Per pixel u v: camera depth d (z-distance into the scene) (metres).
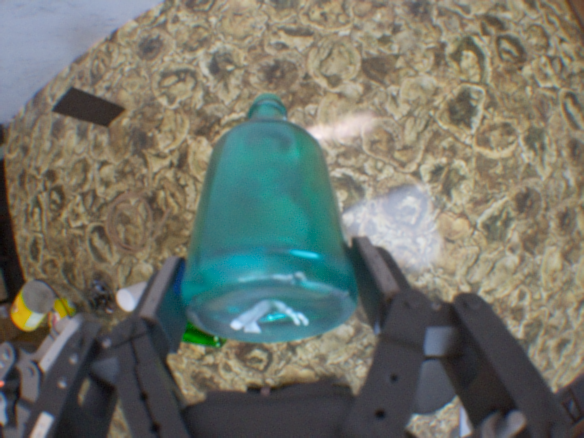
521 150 0.445
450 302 0.079
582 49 0.378
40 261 0.649
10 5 0.269
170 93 0.543
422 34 0.458
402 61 0.470
